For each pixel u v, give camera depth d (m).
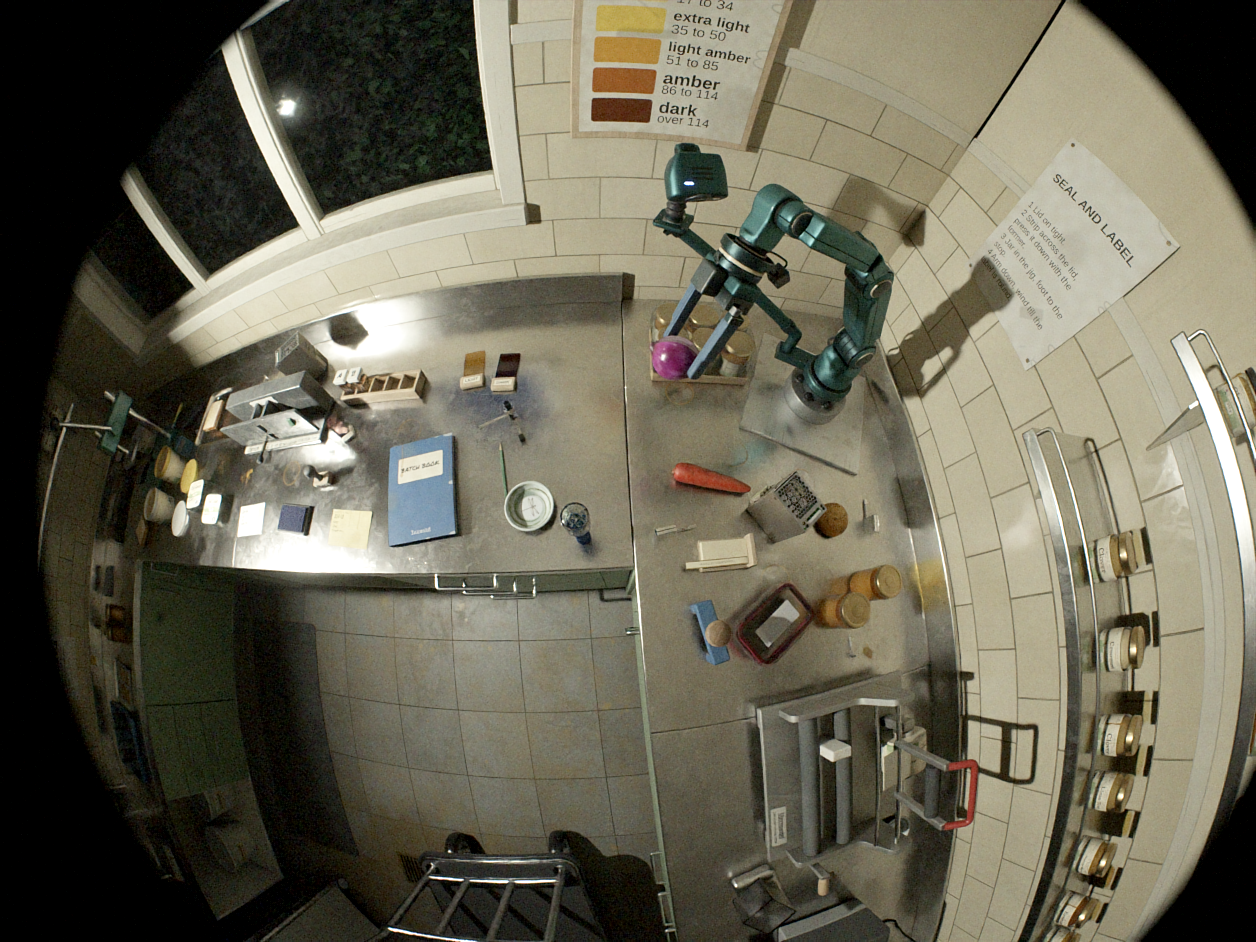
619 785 1.235
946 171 0.461
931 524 0.717
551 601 1.430
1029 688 0.430
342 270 0.551
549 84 0.335
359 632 1.229
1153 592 0.222
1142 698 0.200
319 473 0.598
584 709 1.318
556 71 0.314
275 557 0.538
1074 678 0.233
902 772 0.473
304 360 0.607
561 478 0.704
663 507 0.717
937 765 0.362
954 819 0.497
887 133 0.416
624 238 0.691
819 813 0.483
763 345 0.868
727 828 0.540
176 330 0.350
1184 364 0.103
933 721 0.650
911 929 0.442
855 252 0.343
